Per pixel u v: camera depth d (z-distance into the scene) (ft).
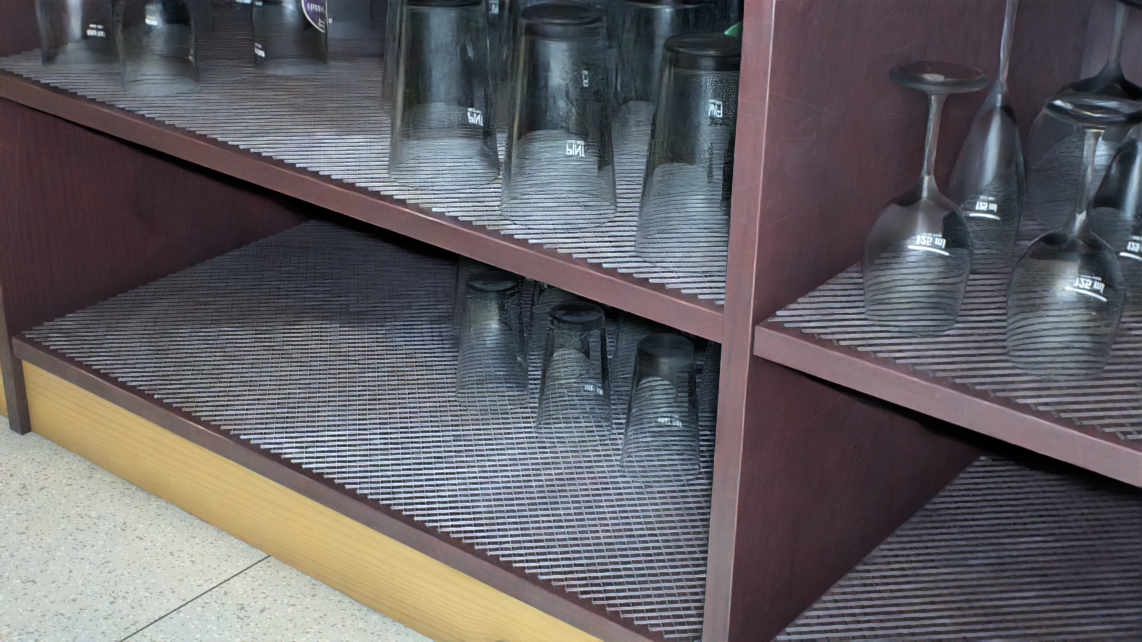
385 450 4.838
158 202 5.841
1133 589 4.279
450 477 4.735
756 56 3.286
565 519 4.536
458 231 3.997
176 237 5.954
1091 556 4.414
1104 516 4.595
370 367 5.349
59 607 4.764
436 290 5.893
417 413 5.045
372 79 5.021
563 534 4.476
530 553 4.389
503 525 4.484
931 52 3.855
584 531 4.492
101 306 5.699
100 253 5.699
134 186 5.735
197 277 5.932
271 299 5.806
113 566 4.956
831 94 3.515
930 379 3.314
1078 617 4.178
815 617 4.154
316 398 5.120
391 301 5.789
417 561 4.576
